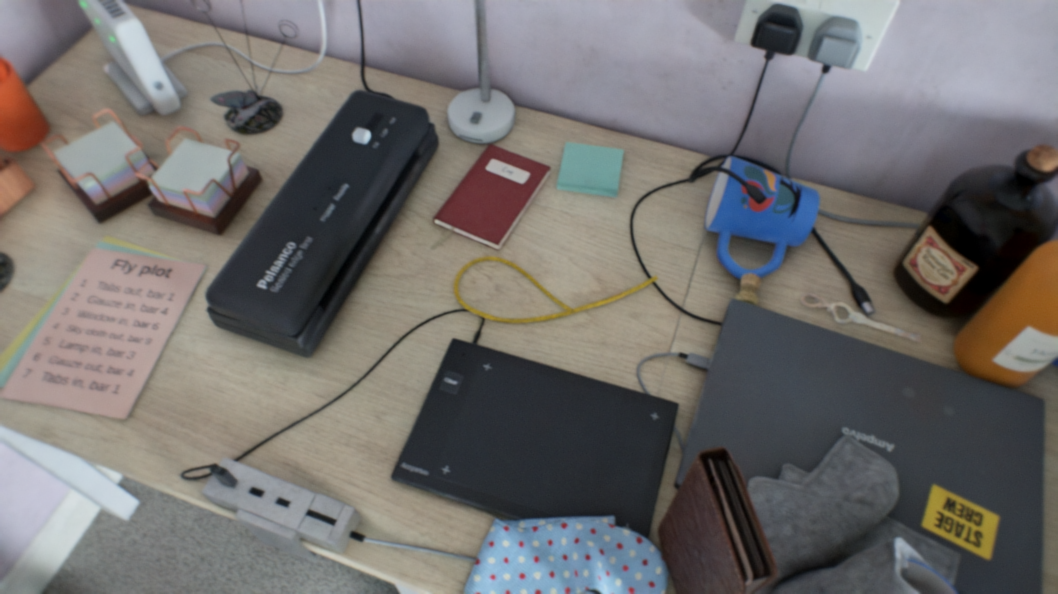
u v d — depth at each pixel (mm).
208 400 755
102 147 881
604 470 708
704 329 811
